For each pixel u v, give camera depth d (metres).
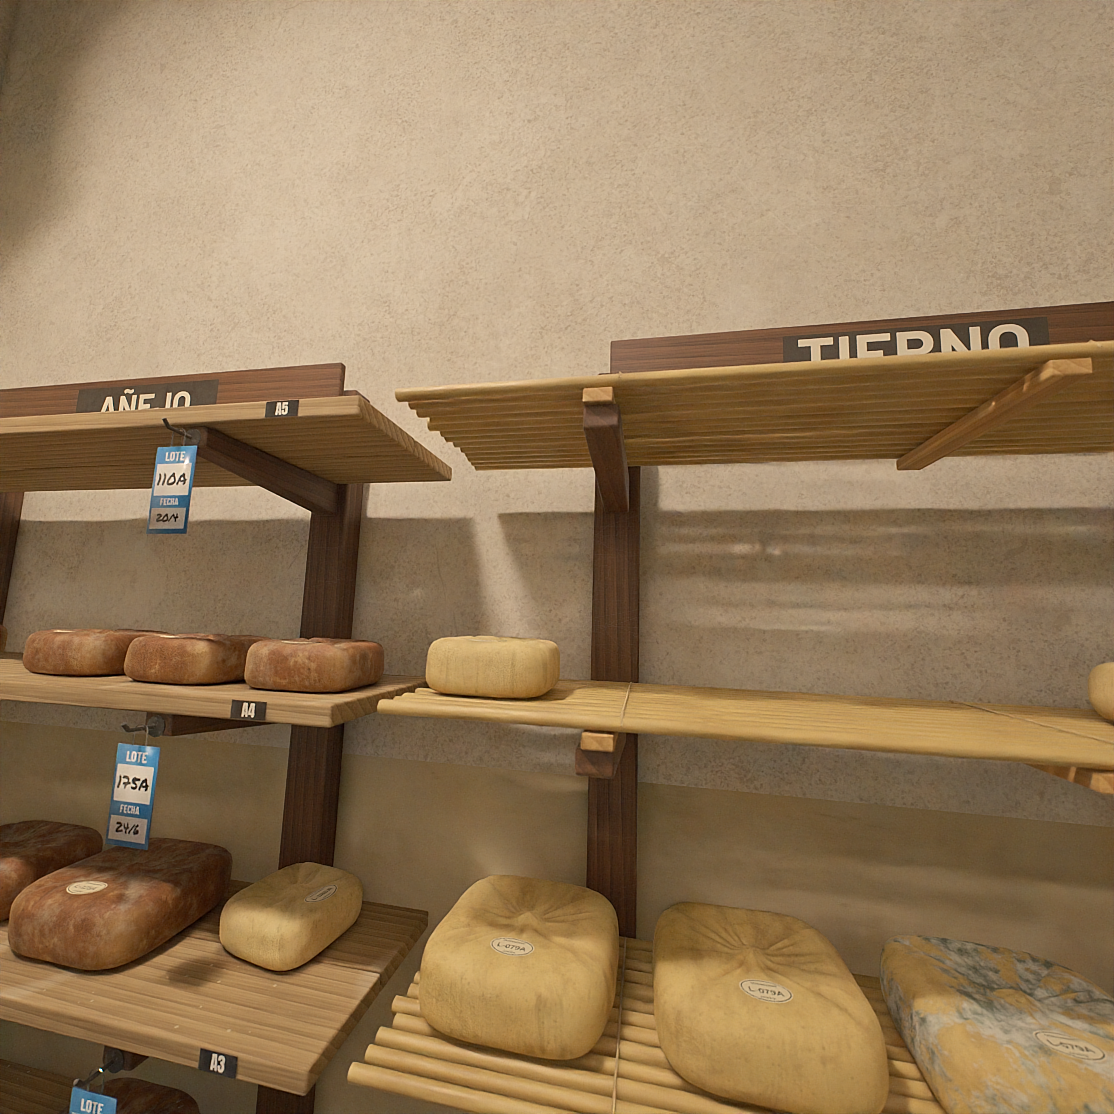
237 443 0.592
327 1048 0.461
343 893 0.616
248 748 0.813
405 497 0.814
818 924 0.625
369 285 0.881
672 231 0.781
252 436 0.581
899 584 0.656
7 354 1.038
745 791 0.661
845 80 0.756
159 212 1.003
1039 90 0.699
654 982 0.472
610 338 0.779
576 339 0.790
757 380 0.441
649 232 0.788
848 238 0.726
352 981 0.540
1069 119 0.686
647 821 0.680
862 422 0.525
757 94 0.782
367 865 0.749
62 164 1.078
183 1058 0.457
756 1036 0.402
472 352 0.823
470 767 0.737
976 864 0.601
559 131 0.844
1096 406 0.469
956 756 0.371
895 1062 0.453
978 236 0.691
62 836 0.702
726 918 0.540
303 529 0.844
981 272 0.684
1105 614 0.607
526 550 0.762
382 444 0.594
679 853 0.667
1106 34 0.691
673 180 0.791
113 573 0.912
